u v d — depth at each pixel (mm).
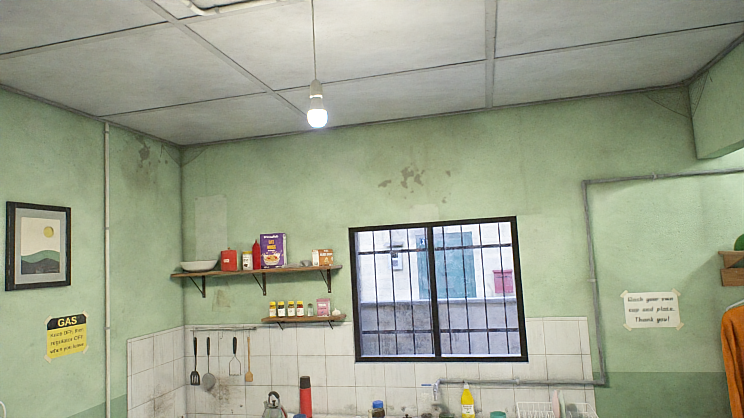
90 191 2706
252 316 3314
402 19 1817
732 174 2671
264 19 1759
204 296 3411
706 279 2664
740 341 2522
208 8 1663
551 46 2138
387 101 2776
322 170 3269
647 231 2754
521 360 2886
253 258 3162
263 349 3268
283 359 3227
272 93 2522
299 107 2796
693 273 2681
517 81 2563
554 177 2899
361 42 1993
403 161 3135
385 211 3140
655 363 2694
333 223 3221
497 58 2225
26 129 2350
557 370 2808
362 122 3182
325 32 1887
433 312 3036
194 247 3466
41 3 1575
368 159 3195
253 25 1799
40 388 2320
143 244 3092
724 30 2071
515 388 2856
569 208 2865
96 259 2711
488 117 3022
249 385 3273
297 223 3284
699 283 2671
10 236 2205
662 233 2734
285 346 3231
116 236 2871
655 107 2792
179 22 1735
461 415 2920
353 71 2299
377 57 2152
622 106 2836
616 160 2822
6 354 2171
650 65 2437
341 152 3245
